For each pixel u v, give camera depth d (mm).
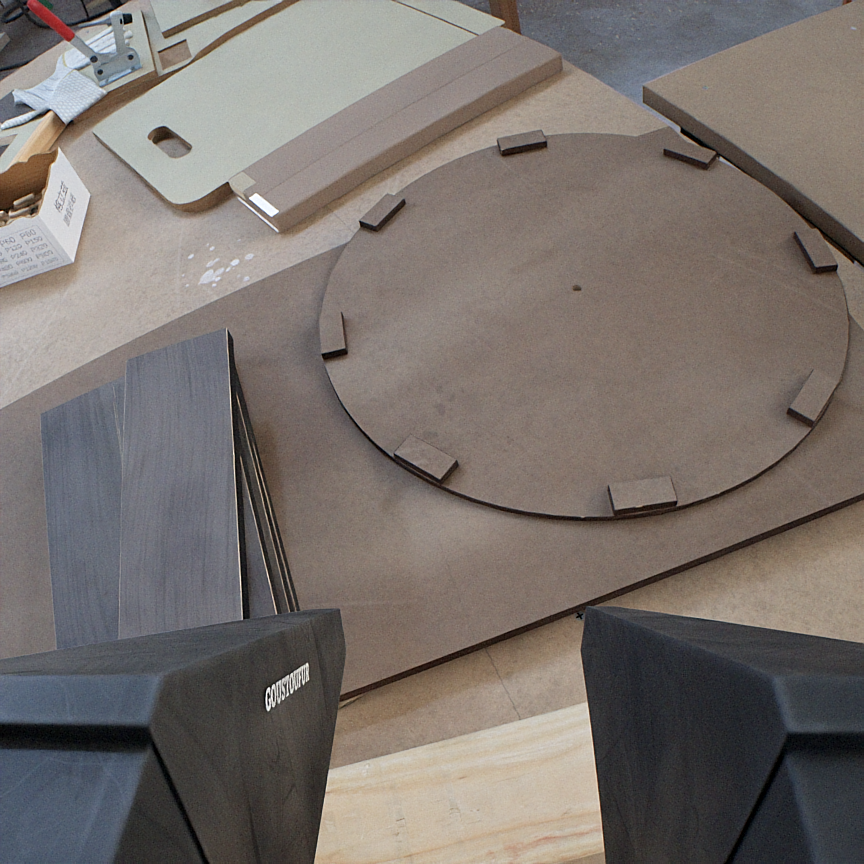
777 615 489
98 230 896
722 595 508
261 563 553
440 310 635
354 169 744
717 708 61
